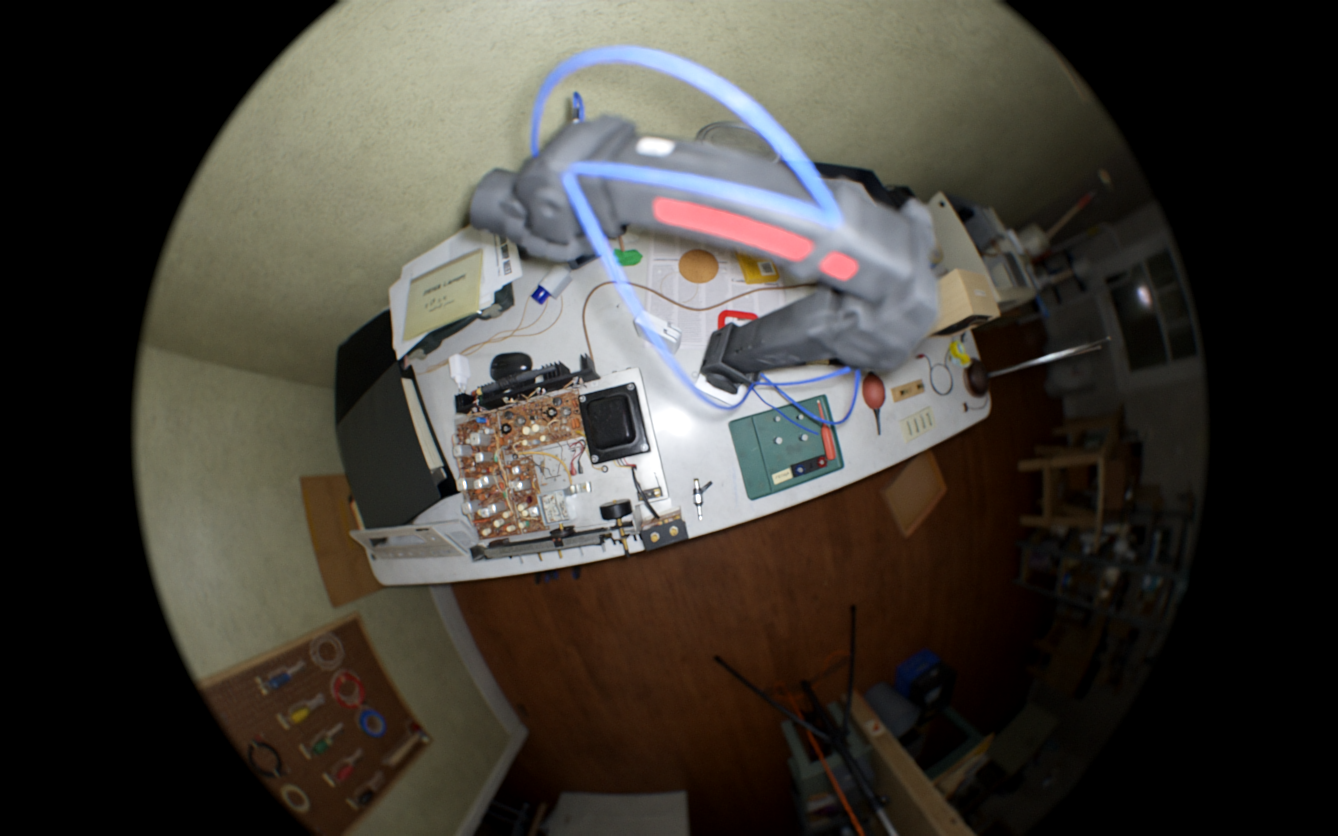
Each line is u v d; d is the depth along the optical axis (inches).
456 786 19.93
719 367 16.11
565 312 22.80
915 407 22.28
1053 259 38.48
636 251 22.90
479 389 17.47
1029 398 51.76
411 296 18.92
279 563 14.61
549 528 19.42
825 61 9.86
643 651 48.80
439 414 22.33
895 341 6.70
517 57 7.53
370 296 21.13
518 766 45.46
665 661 48.63
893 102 12.33
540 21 5.44
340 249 13.47
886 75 9.50
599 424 17.93
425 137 10.00
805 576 49.65
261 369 15.36
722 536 50.24
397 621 32.61
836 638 48.63
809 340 10.12
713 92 13.88
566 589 49.62
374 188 11.02
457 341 22.73
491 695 44.19
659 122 16.37
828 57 9.39
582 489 19.79
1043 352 52.84
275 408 18.82
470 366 22.58
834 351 9.65
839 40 7.44
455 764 23.88
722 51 10.02
